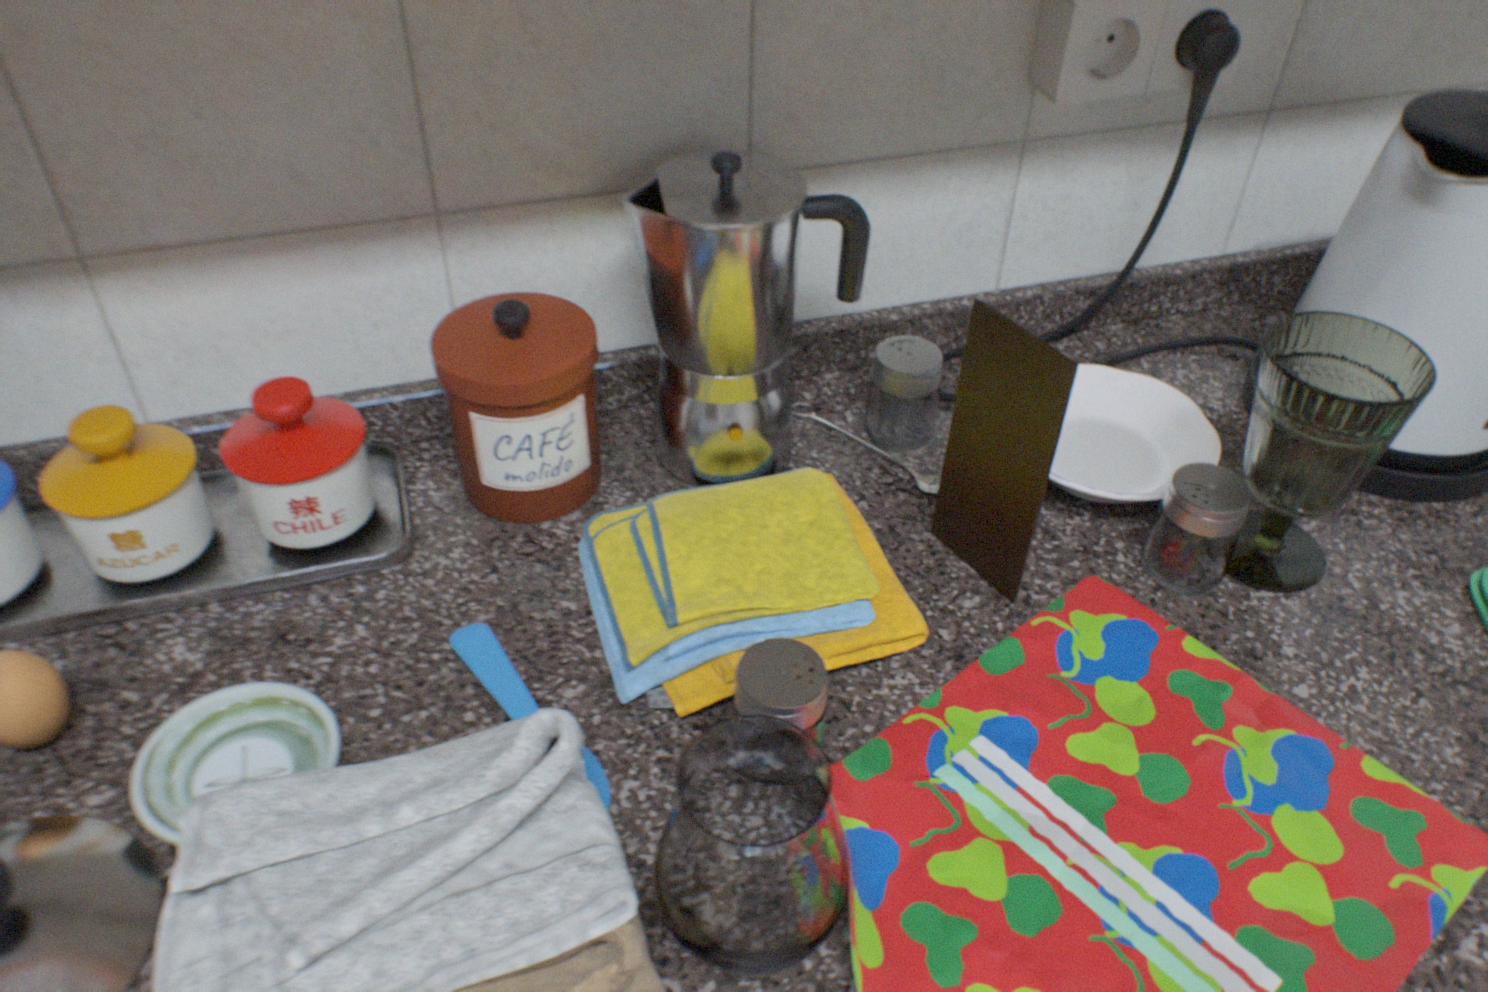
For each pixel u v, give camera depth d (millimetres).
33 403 718
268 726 606
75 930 507
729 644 629
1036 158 825
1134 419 805
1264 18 807
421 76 662
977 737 620
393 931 456
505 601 688
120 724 617
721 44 703
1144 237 839
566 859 478
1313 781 604
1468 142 677
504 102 686
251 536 720
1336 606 699
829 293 846
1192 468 684
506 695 625
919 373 749
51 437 736
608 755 608
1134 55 750
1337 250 760
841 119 759
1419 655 671
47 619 652
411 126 679
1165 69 763
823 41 721
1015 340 610
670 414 747
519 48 669
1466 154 683
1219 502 662
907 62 747
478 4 647
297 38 630
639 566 678
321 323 741
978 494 684
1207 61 744
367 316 748
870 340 857
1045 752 614
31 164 631
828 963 527
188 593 670
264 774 585
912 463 791
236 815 518
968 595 700
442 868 471
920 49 744
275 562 704
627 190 746
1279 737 624
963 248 856
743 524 688
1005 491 662
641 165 738
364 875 481
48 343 697
